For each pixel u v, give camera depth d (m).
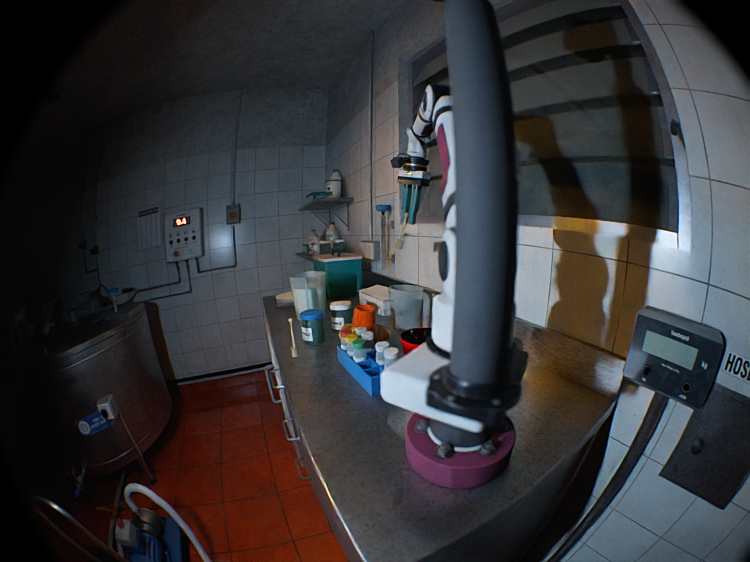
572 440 0.392
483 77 0.148
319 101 1.832
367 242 1.448
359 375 0.606
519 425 0.455
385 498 0.322
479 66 0.145
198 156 1.501
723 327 0.238
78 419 0.561
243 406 1.897
